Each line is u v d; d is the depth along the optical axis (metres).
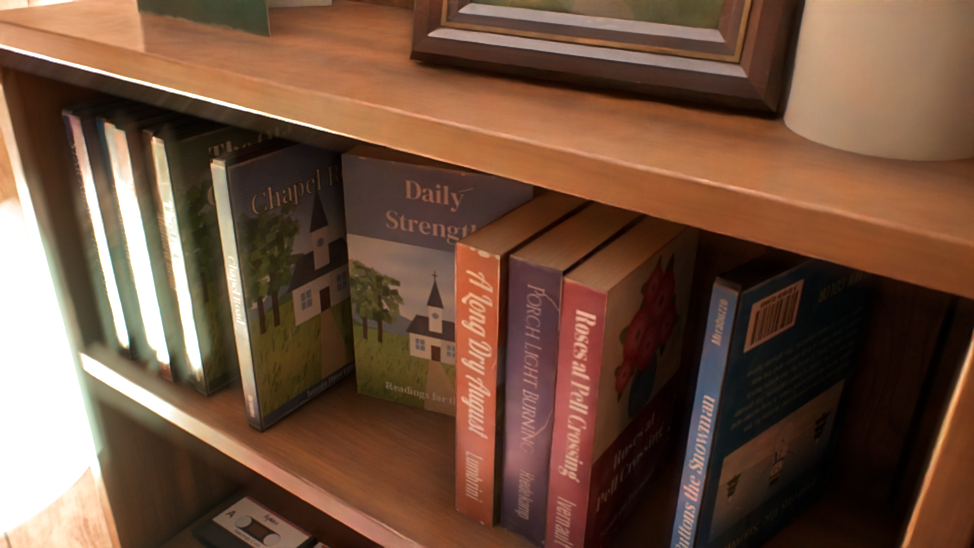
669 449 0.532
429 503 0.483
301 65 0.406
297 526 0.766
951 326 0.430
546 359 0.399
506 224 0.421
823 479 0.480
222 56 0.421
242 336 0.508
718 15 0.341
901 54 0.278
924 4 0.269
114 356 0.618
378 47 0.448
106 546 1.279
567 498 0.419
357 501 0.484
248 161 0.466
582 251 0.393
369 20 0.521
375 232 0.516
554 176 0.304
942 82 0.279
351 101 0.351
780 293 0.355
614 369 0.390
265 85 0.379
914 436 0.466
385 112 0.342
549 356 0.397
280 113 0.381
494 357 0.414
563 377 0.390
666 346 0.447
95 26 0.487
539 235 0.414
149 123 0.515
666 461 0.521
